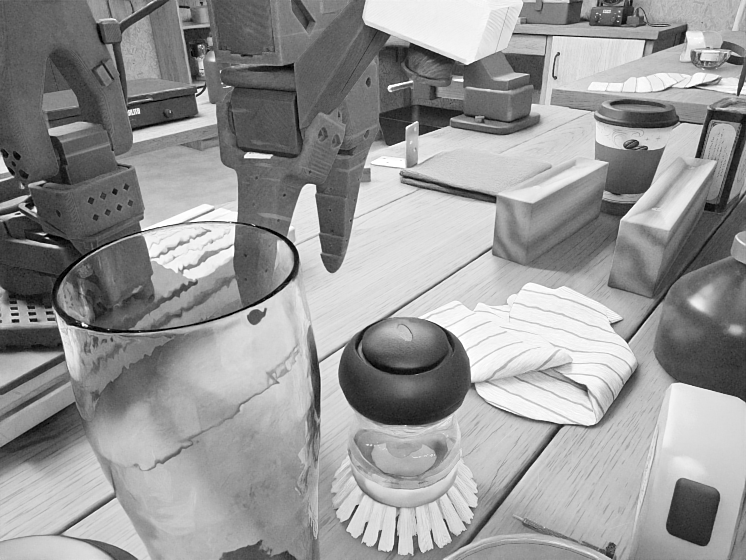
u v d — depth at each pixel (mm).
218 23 192
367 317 458
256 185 212
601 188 605
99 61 306
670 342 378
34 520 293
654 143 581
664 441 240
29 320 350
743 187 702
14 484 314
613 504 293
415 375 238
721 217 621
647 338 423
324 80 181
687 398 255
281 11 182
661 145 588
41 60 279
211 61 1969
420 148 892
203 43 4012
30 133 281
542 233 533
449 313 444
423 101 4459
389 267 534
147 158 4078
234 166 216
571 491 301
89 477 317
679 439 237
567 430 340
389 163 817
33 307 365
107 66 307
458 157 806
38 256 351
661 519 232
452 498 284
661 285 492
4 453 335
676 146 868
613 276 485
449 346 260
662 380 379
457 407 251
